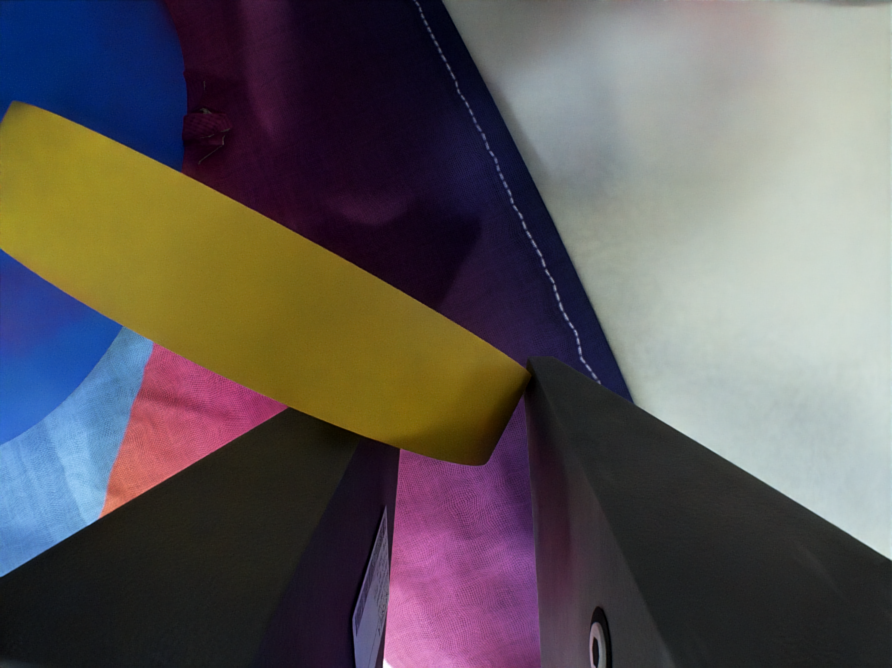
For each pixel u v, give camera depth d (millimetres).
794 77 166
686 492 53
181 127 168
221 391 168
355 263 168
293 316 62
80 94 114
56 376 153
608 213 167
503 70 171
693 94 168
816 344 162
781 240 164
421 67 171
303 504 52
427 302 166
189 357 59
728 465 59
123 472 168
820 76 166
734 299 164
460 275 166
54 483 169
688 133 167
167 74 157
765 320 163
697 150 167
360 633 66
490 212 167
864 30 166
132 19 135
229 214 59
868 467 158
